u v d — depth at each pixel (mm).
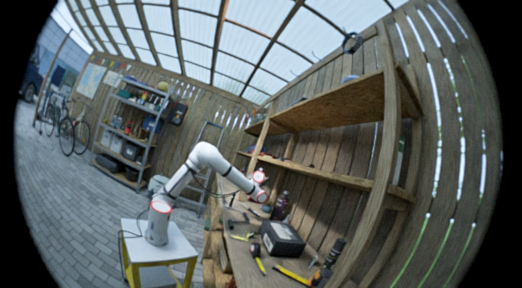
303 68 1900
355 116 719
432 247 173
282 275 440
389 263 316
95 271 313
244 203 1297
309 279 398
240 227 793
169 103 2526
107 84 2014
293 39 1457
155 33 1621
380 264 317
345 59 1088
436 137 314
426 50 330
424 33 305
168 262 489
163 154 2499
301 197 1097
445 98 263
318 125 1088
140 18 1145
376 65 734
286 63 1921
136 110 2306
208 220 1994
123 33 1404
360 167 705
